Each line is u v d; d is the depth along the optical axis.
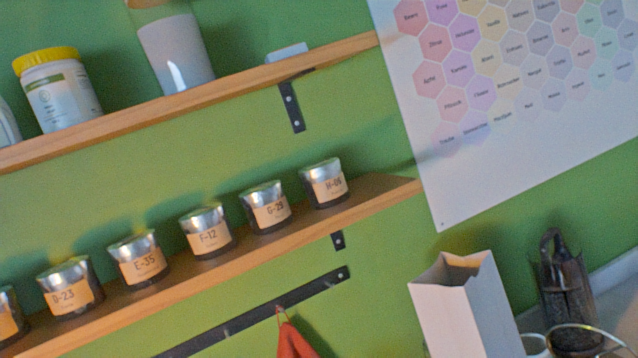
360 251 0.989
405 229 1.021
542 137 1.121
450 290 0.801
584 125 1.162
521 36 1.080
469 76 1.040
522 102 1.094
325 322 0.973
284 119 0.914
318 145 0.941
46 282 0.668
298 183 0.933
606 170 1.207
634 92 1.211
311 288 0.949
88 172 0.805
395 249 1.016
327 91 0.940
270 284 0.928
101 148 0.809
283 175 0.921
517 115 1.092
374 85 0.973
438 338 0.863
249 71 0.686
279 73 0.701
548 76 1.114
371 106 0.974
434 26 1.002
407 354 1.045
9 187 0.768
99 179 0.812
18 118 0.765
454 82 1.029
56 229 0.795
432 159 1.023
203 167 0.869
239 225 0.899
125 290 0.735
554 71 1.119
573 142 1.154
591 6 1.144
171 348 0.865
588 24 1.144
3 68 0.754
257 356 0.929
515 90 1.085
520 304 1.143
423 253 1.041
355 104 0.962
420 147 1.011
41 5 0.765
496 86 1.066
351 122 0.962
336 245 0.960
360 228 0.985
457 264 0.932
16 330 0.667
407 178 0.820
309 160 0.937
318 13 0.922
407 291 1.034
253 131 0.895
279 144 0.914
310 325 0.962
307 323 0.960
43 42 0.770
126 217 0.830
